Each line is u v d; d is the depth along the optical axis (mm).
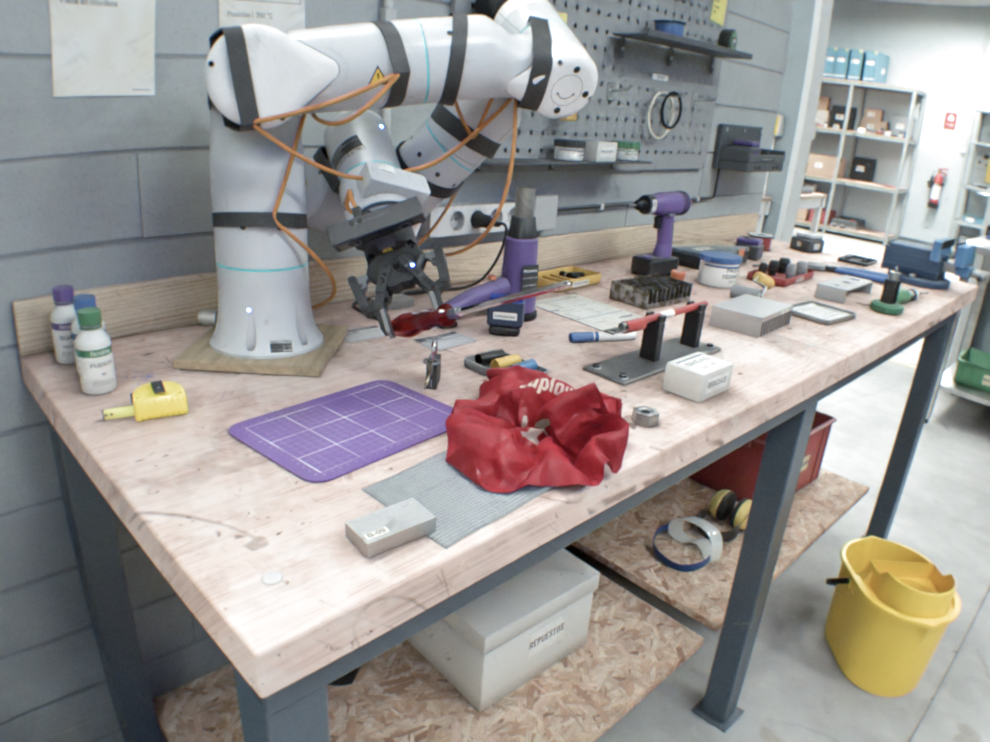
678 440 860
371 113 1041
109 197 993
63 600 1120
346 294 1316
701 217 2182
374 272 949
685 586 1715
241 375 949
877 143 8748
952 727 1557
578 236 1751
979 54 7597
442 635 1362
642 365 1087
